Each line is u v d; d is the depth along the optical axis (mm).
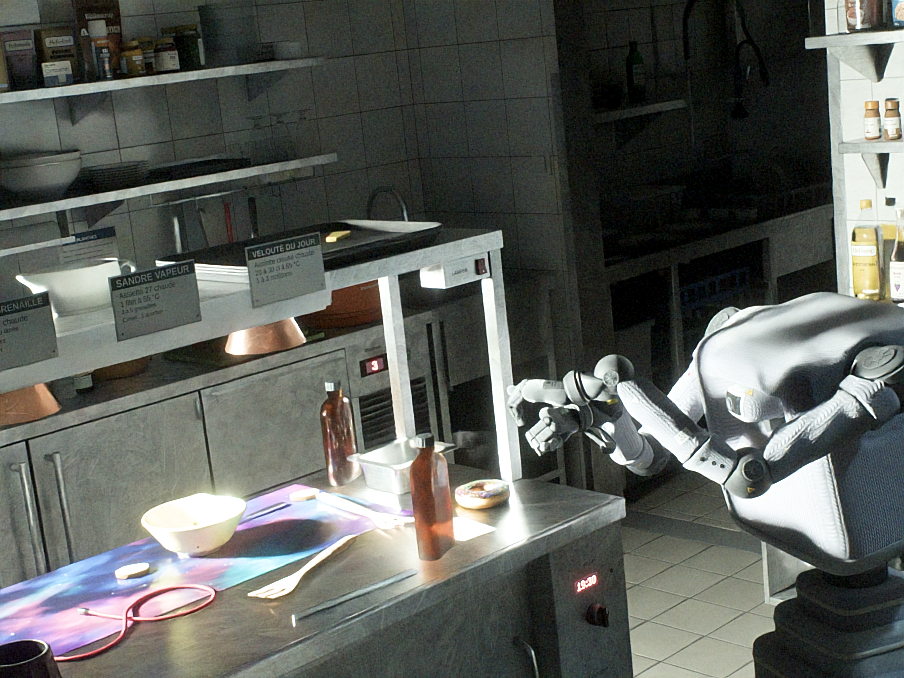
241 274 2480
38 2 4468
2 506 3834
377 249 2637
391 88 5459
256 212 4803
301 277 2474
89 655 2278
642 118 6215
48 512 3927
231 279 2525
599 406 2875
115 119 4682
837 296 2980
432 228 2713
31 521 3829
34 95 4179
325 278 2512
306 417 4502
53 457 3863
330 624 2308
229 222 4736
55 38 4358
